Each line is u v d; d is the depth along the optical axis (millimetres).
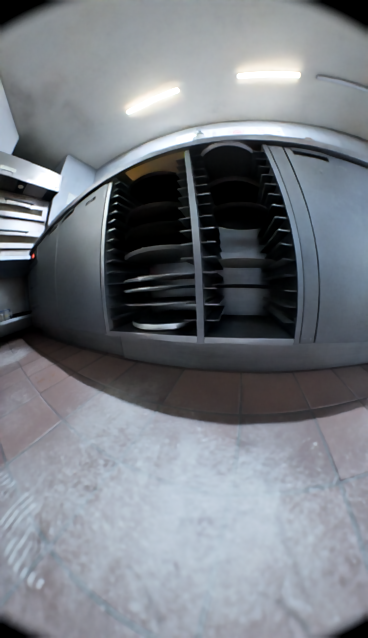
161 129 649
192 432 262
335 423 154
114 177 372
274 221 319
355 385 218
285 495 74
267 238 489
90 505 68
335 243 222
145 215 466
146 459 188
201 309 413
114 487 114
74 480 100
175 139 759
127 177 426
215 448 212
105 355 676
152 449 214
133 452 201
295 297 335
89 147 649
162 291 819
